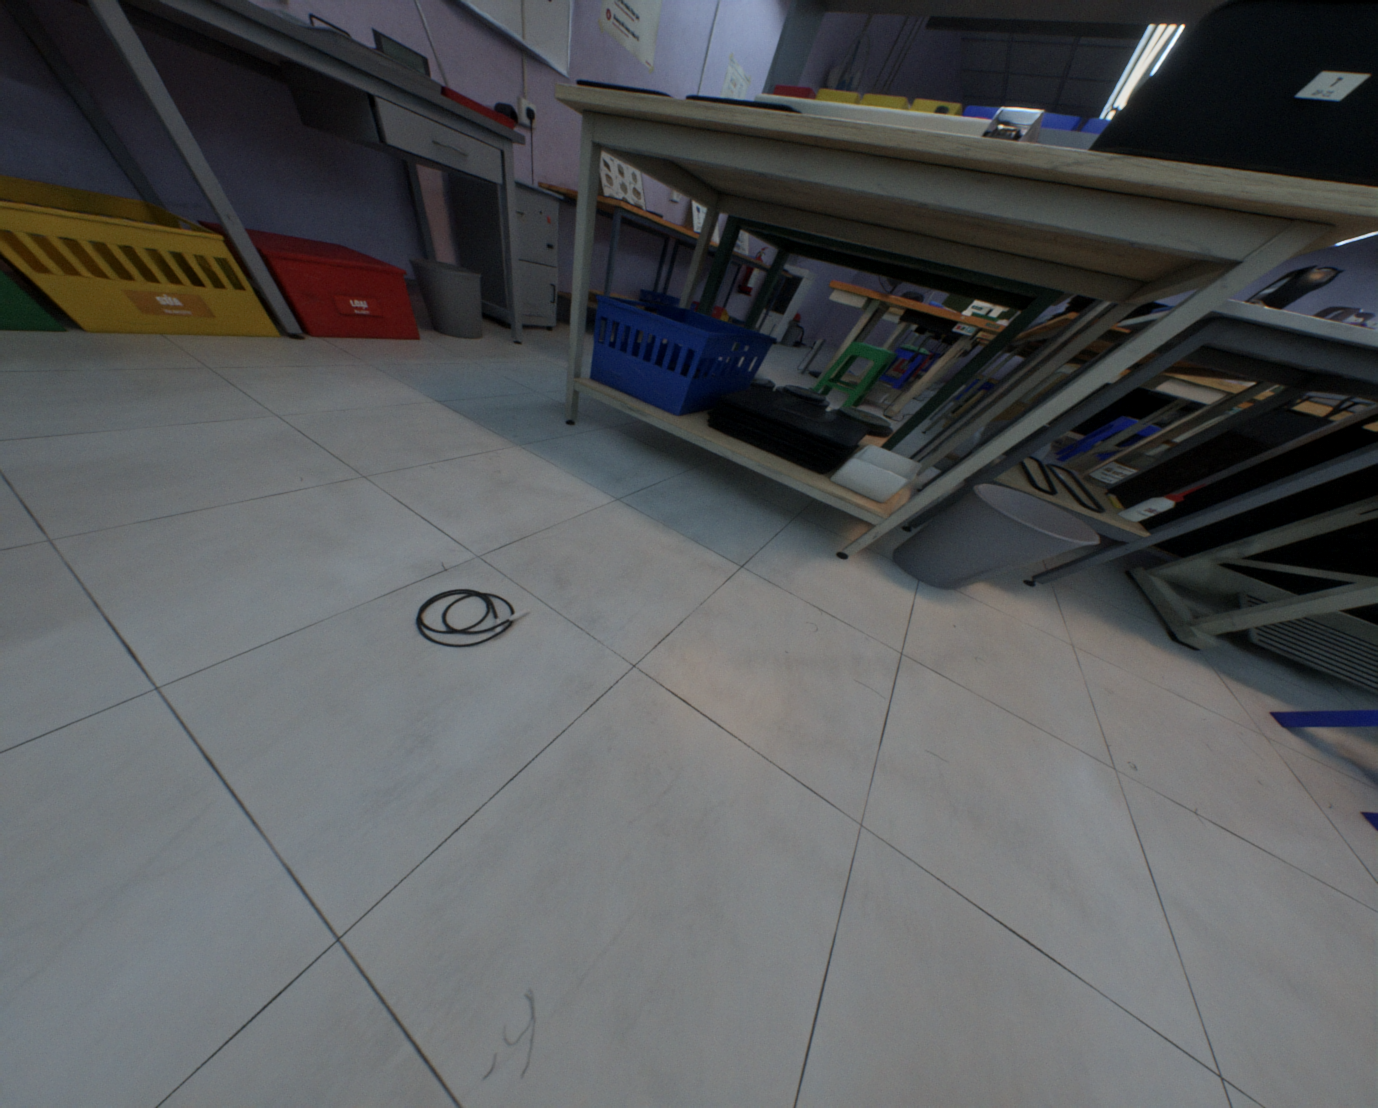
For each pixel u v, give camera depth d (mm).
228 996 260
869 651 683
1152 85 356
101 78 1022
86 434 661
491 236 1701
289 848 323
